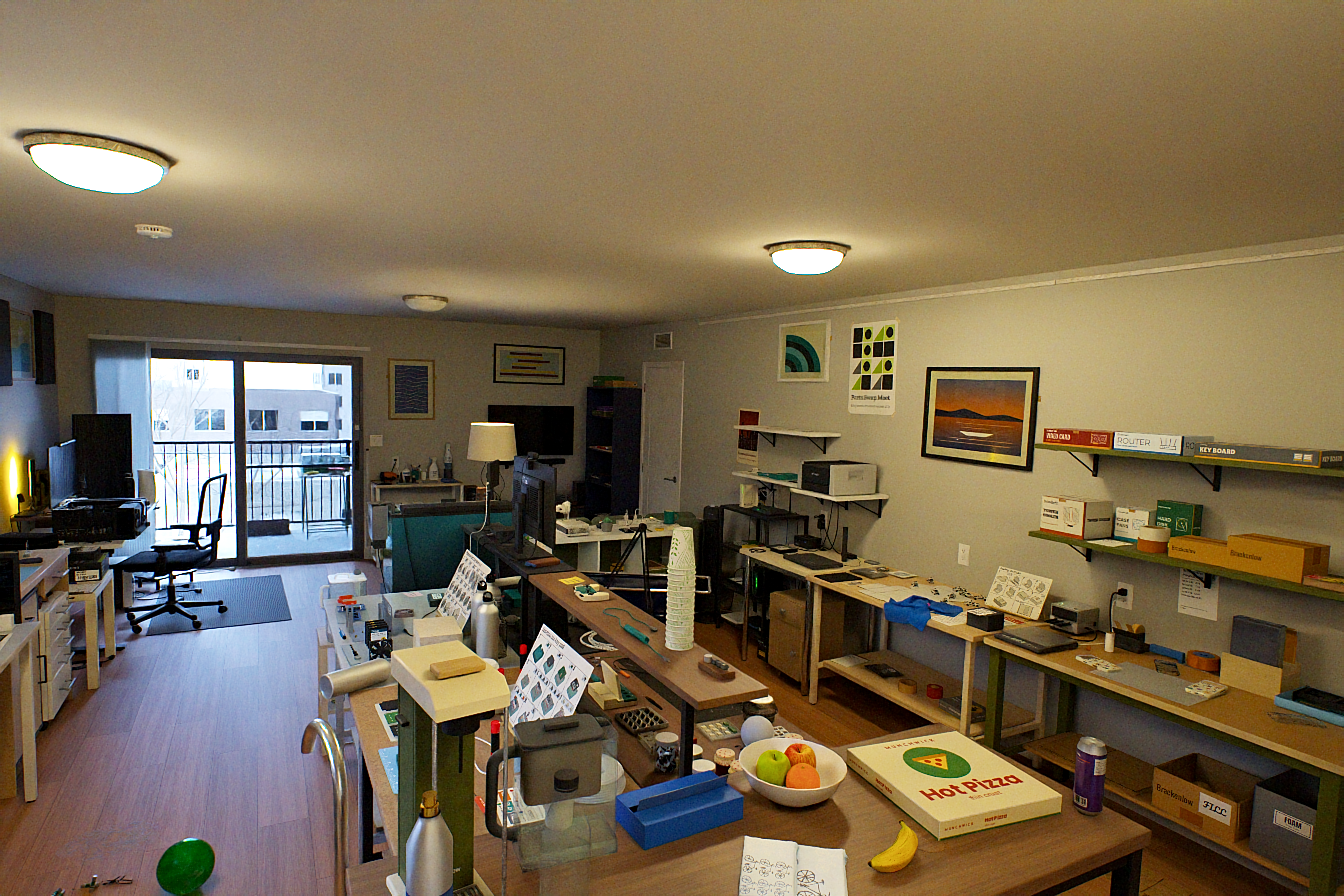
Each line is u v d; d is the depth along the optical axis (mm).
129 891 2711
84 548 4800
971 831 1596
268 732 3949
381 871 1418
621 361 8254
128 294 6245
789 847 1501
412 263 4118
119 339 6614
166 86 1672
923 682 4204
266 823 3147
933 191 2347
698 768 1971
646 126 1837
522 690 2369
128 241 3689
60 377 6527
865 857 1505
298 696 4403
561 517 8355
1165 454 2991
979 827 1603
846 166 2114
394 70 1549
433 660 1305
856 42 1364
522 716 2294
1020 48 1368
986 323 4106
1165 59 1395
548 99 1682
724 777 1648
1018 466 3916
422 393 7910
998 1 1208
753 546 5607
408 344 7810
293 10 1307
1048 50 1373
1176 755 3279
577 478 8796
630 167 2186
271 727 4006
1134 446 3103
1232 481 3076
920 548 4539
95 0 1293
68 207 2954
